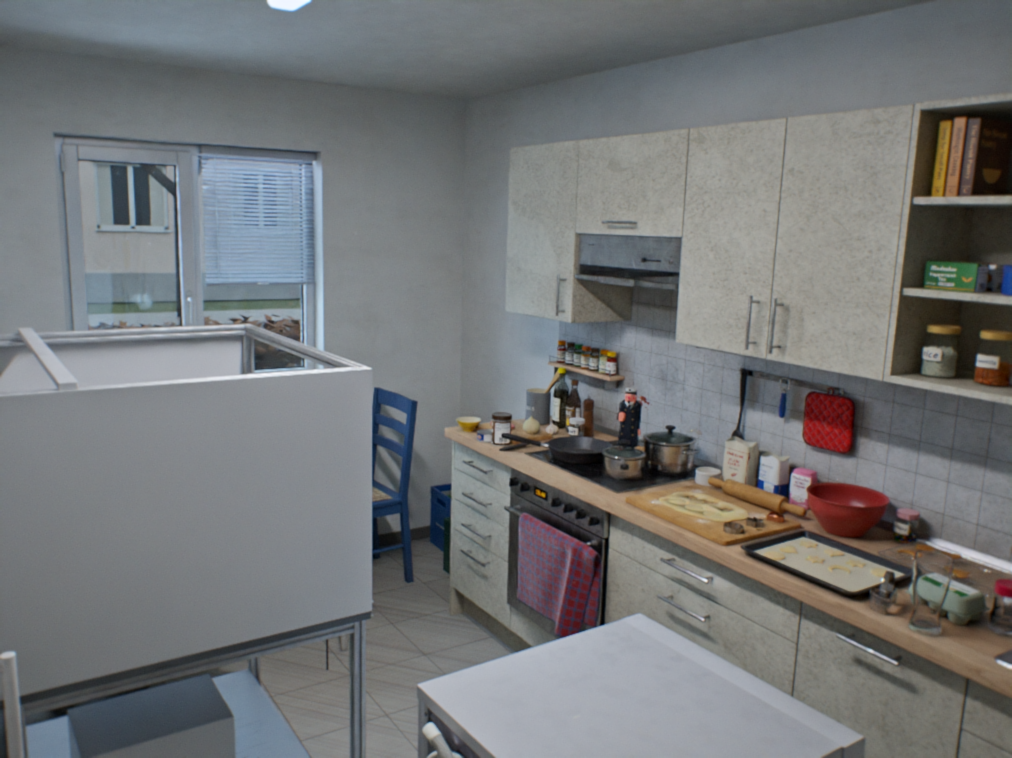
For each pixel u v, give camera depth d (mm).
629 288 3599
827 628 2217
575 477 3137
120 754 2078
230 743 2233
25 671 1759
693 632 2640
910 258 2246
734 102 3085
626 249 3174
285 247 4360
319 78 4098
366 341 4594
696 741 1598
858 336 2358
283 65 3777
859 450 2747
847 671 2175
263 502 1981
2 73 3518
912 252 2246
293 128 4191
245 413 1922
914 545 2547
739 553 2443
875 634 2053
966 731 1924
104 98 3732
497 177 4454
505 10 2693
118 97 3760
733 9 2600
